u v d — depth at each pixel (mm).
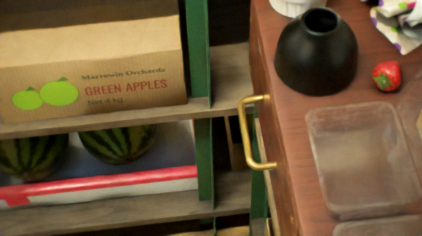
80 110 1367
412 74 960
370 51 984
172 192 1714
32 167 1602
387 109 929
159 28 1299
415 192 860
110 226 1678
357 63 972
